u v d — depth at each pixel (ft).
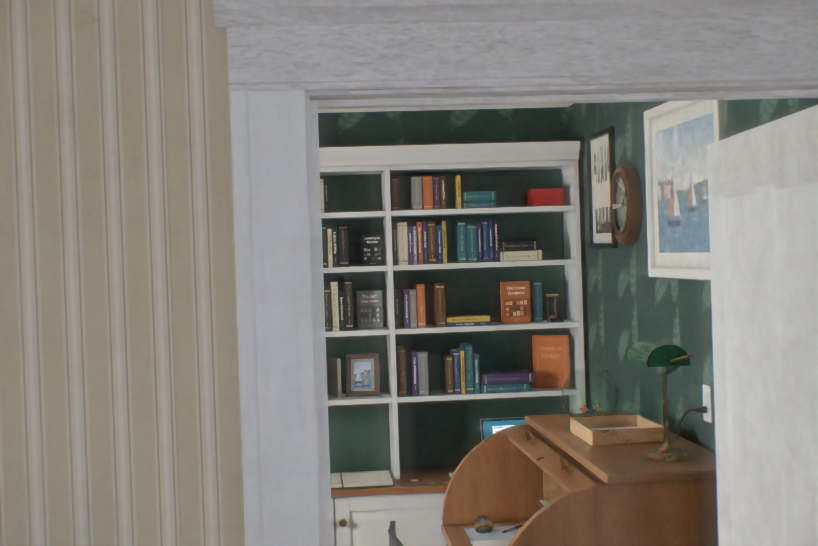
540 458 13.117
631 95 6.386
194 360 6.052
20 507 5.989
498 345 18.386
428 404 18.306
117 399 6.023
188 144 6.038
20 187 5.971
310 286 6.036
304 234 6.031
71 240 5.995
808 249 7.507
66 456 6.005
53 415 5.997
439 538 17.004
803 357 7.673
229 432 6.071
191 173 6.041
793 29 6.227
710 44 6.191
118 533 6.030
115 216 6.012
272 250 6.018
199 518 6.063
